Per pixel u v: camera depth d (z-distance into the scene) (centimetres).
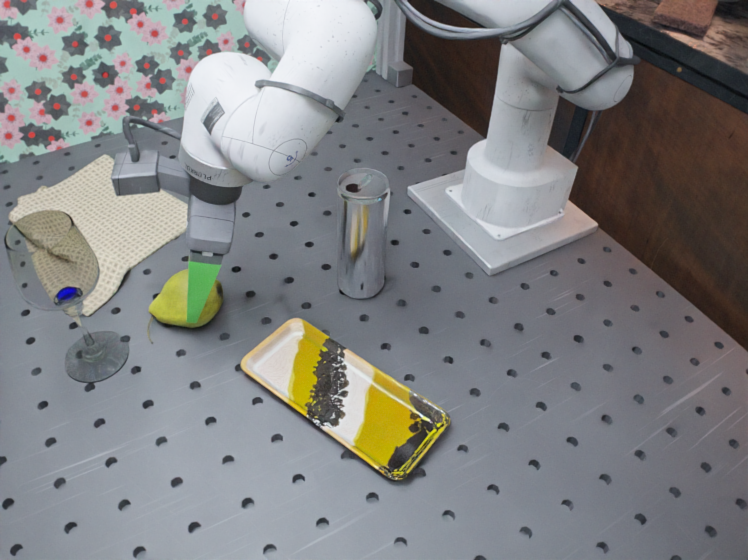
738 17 125.1
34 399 58.9
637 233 139.7
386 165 92.8
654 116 123.4
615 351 66.9
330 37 43.1
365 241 64.2
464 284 74.0
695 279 129.4
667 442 58.1
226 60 47.3
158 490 52.6
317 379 62.0
